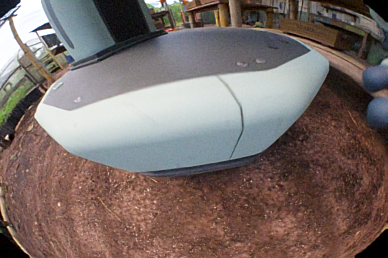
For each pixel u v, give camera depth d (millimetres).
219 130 60
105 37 140
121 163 90
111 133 56
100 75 95
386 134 159
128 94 62
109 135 56
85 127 56
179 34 201
